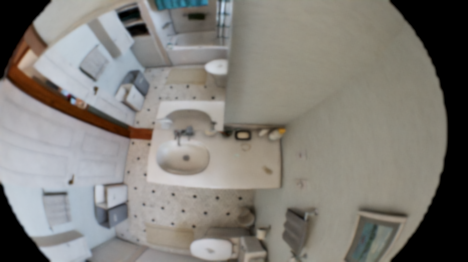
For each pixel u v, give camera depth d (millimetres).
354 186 299
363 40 163
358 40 172
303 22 187
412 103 107
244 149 958
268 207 1052
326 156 483
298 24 196
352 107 346
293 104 595
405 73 104
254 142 975
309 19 174
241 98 578
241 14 196
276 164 920
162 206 1562
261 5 167
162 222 1477
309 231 444
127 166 1735
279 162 925
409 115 123
